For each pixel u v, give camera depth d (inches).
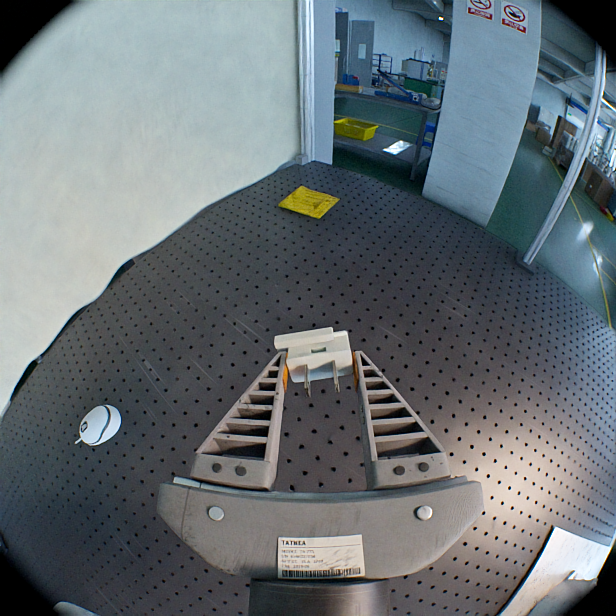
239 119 20.14
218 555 2.29
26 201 8.62
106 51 6.47
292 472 11.39
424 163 104.19
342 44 151.48
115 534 8.01
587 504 6.83
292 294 17.62
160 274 19.03
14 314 10.81
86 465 10.22
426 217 23.04
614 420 9.93
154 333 15.90
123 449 11.32
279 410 5.09
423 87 189.87
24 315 11.82
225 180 24.03
